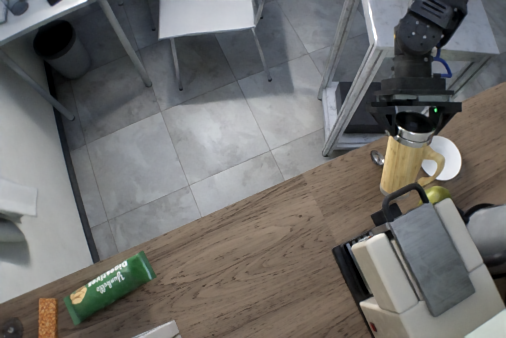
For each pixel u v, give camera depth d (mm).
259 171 1756
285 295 737
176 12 1510
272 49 1968
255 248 766
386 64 1942
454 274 485
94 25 2036
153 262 757
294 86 1896
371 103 521
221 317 723
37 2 1184
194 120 1838
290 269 753
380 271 501
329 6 2065
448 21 405
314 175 814
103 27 2030
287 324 719
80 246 1499
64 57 1708
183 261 758
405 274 499
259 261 758
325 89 1736
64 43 1874
